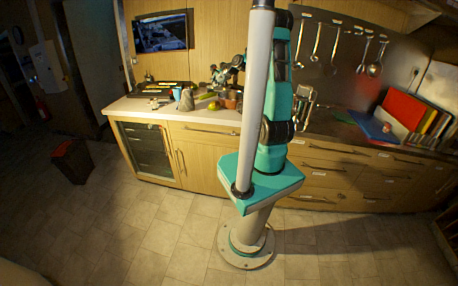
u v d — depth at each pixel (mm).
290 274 1013
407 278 787
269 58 306
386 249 1037
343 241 1179
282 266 1068
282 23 429
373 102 1199
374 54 966
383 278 848
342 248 1129
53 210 1252
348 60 1063
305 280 963
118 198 1507
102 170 1804
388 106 1047
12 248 817
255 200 552
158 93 1259
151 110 1074
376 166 941
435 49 742
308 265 1054
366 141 847
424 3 468
